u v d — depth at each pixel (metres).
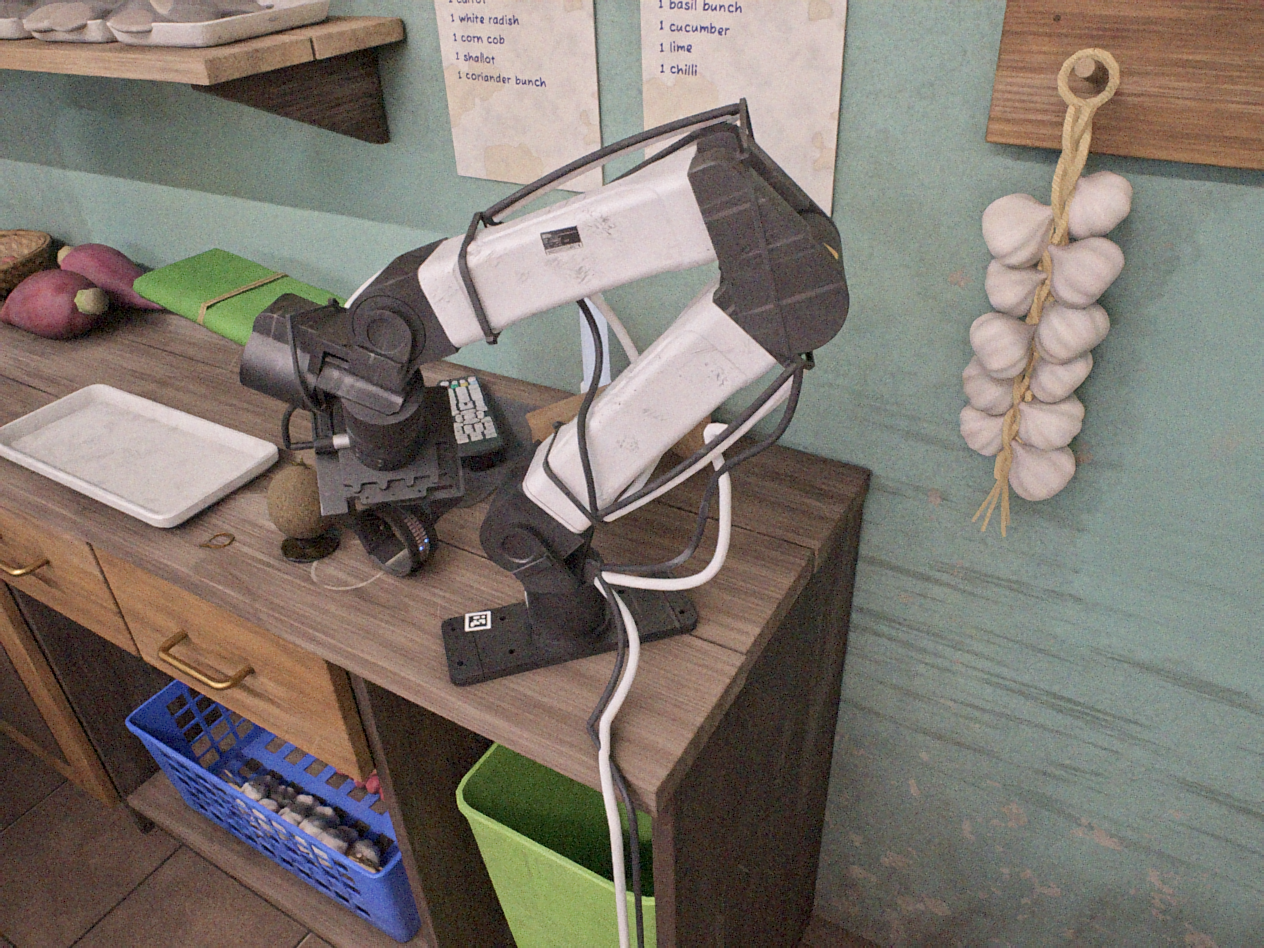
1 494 0.994
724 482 0.603
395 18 0.947
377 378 0.597
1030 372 0.725
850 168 0.796
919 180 0.771
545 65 0.895
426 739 0.935
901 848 1.199
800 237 0.503
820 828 1.232
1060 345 0.678
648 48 0.832
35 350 1.261
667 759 0.639
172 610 0.917
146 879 1.465
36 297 1.218
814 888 1.321
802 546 0.835
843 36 0.741
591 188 0.938
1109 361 0.763
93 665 1.368
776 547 0.831
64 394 1.144
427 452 0.732
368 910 1.240
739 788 0.813
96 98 1.298
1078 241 0.660
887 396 0.887
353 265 1.189
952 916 1.212
